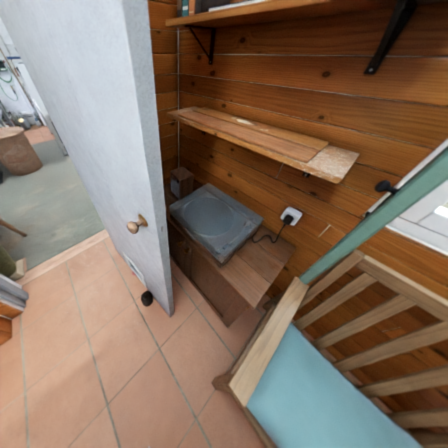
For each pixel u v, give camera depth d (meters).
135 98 0.241
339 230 0.678
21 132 2.232
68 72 0.363
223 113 0.844
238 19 0.532
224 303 0.921
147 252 0.663
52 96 0.544
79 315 1.134
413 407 0.742
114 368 0.944
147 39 0.216
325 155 0.525
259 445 0.760
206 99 0.917
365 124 0.502
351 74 0.483
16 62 2.841
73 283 1.291
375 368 0.805
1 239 1.588
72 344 1.022
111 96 0.285
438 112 0.403
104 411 0.831
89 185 0.859
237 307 0.802
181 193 1.083
